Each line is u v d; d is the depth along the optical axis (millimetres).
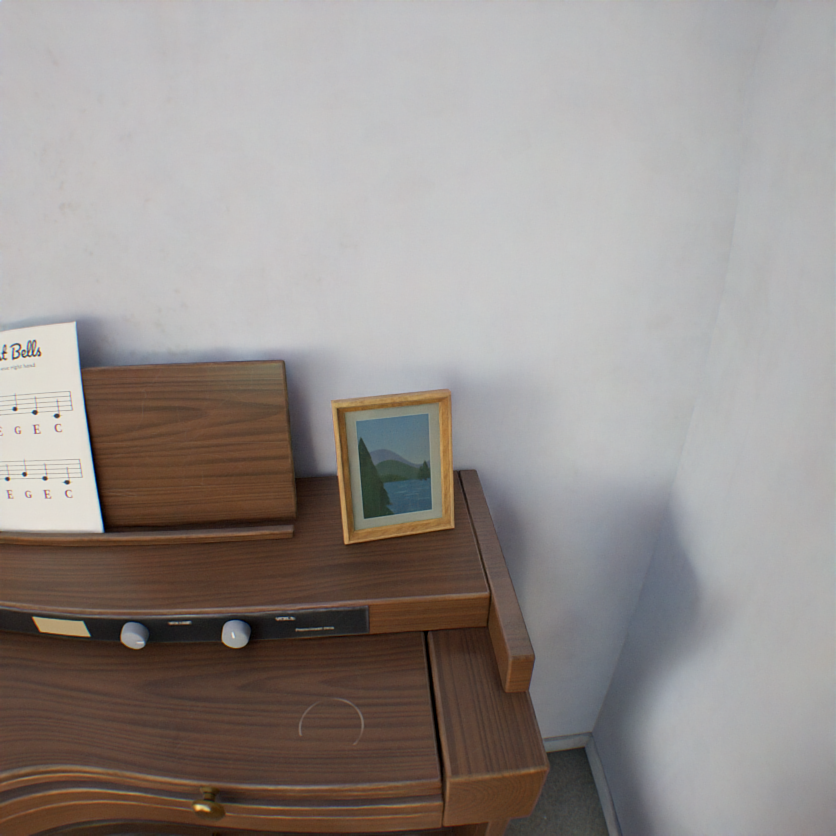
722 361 748
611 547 957
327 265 678
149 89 553
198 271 669
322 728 547
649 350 772
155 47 527
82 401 659
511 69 582
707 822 718
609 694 1165
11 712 519
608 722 1165
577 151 633
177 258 659
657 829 867
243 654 623
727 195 666
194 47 535
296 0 521
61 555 665
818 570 549
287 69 564
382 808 518
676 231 689
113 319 688
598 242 690
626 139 628
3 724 507
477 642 632
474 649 623
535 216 668
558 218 672
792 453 608
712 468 784
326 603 611
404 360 750
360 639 642
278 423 691
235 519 723
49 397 654
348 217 652
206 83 561
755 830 626
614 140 628
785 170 551
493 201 656
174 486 704
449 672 598
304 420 784
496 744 526
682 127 620
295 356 734
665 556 927
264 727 546
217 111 579
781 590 621
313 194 636
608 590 1012
